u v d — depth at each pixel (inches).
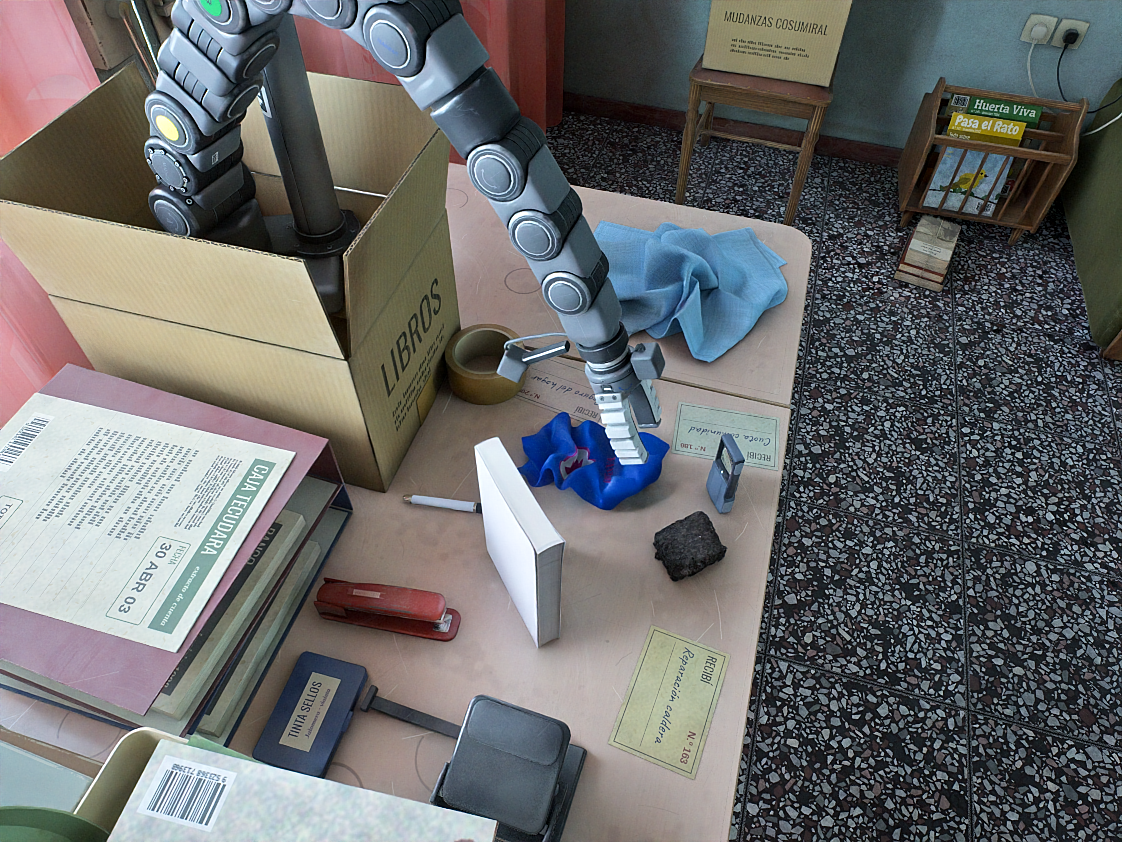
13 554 26.44
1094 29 88.63
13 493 28.04
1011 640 62.85
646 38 104.38
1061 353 84.41
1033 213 93.96
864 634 62.99
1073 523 70.23
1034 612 64.48
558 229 23.00
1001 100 92.15
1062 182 88.02
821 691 59.90
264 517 27.71
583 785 27.66
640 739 28.70
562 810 26.66
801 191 93.22
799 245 48.04
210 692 26.49
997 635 63.11
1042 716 58.89
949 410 78.74
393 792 27.38
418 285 33.78
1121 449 75.90
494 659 30.60
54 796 20.27
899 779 55.82
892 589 65.64
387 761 28.05
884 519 70.15
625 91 110.84
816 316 87.39
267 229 35.37
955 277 92.34
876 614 64.14
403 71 20.96
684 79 107.09
